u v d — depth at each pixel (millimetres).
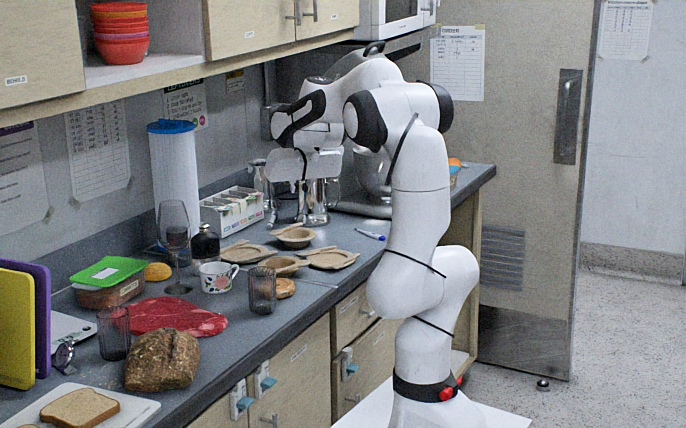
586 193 4569
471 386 3535
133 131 2404
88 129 2250
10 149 2043
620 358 3751
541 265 3456
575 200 3317
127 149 2389
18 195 2081
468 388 3520
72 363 1849
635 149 4394
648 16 4194
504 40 3266
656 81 4260
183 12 2086
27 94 1624
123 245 2392
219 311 2073
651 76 4264
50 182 2165
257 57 2308
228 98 2780
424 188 1599
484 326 3651
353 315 2373
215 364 1826
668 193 4384
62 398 1665
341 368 2348
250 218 2648
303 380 2161
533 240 3440
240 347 1895
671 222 4419
